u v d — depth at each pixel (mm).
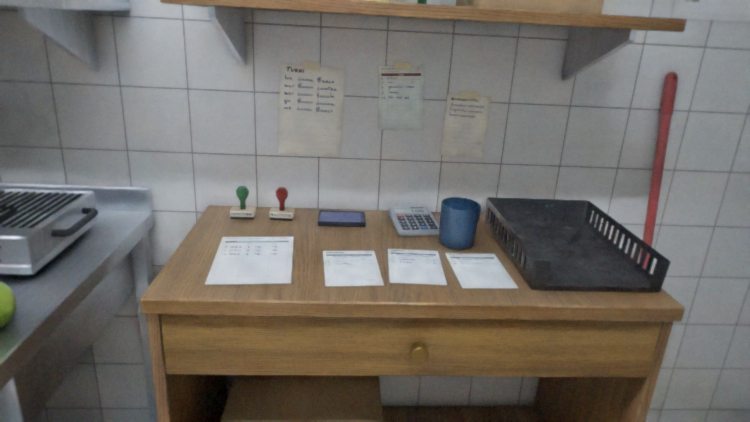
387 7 875
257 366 927
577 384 1277
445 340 931
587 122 1271
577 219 1276
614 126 1278
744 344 1522
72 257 1025
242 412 1106
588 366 968
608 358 964
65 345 961
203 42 1159
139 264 1265
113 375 1436
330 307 880
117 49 1154
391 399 1516
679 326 1487
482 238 1173
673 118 1279
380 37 1177
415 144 1265
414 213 1253
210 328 896
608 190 1334
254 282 923
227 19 984
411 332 922
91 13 1126
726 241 1403
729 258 1421
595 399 1187
